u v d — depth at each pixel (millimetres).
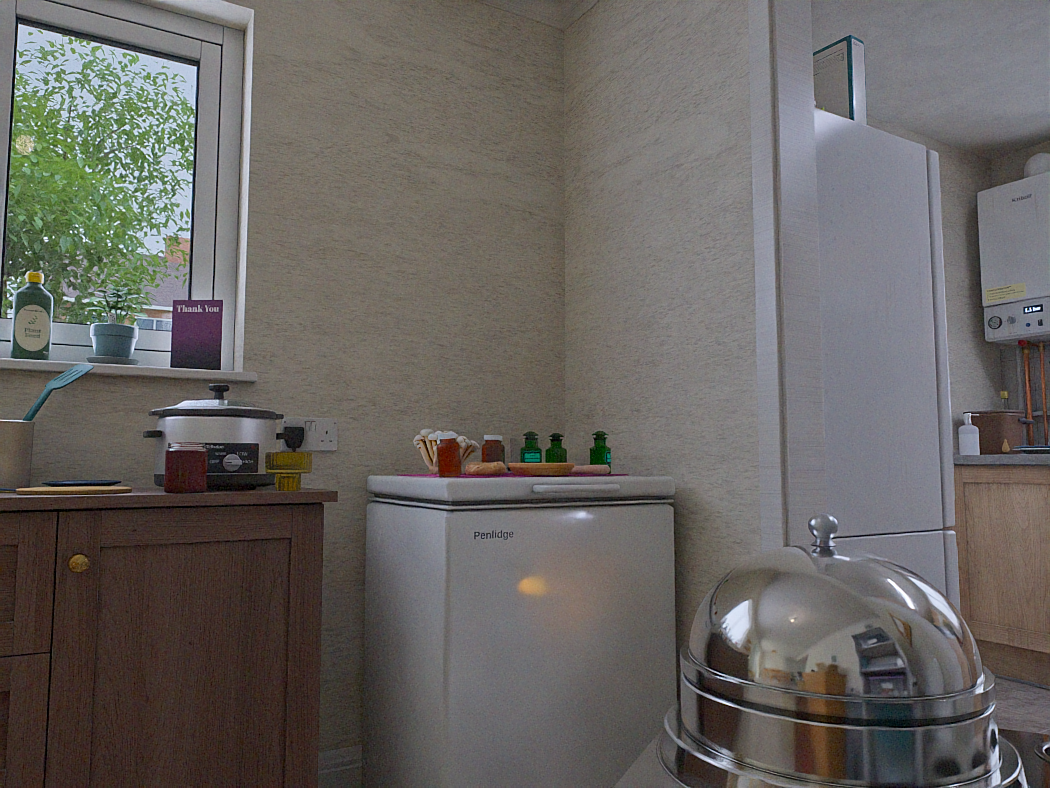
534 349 2390
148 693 1413
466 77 2337
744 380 1800
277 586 1542
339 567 2033
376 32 2197
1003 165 3772
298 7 2086
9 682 1303
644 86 2165
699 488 1910
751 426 1775
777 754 1001
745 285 1810
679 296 2003
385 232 2167
